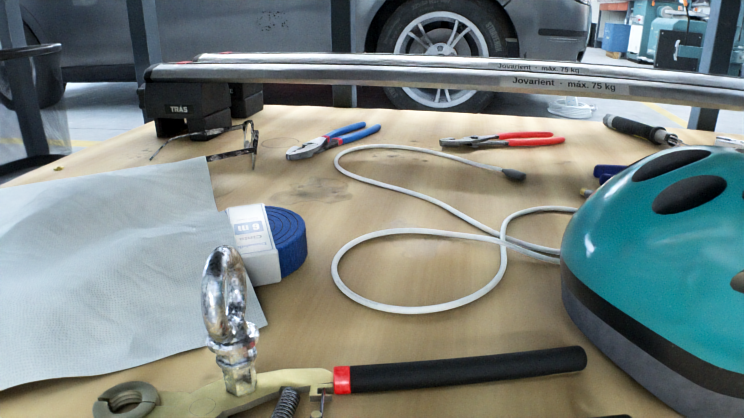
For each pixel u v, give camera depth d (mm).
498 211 436
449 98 2223
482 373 225
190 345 252
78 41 2423
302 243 337
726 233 187
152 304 277
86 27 2362
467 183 504
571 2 1974
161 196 427
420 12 2068
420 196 461
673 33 4122
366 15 2090
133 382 213
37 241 316
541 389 228
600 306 223
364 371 222
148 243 307
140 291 281
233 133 697
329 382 221
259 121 771
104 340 246
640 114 2618
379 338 266
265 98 2879
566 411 213
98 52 2440
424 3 2048
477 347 259
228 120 707
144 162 567
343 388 219
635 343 211
